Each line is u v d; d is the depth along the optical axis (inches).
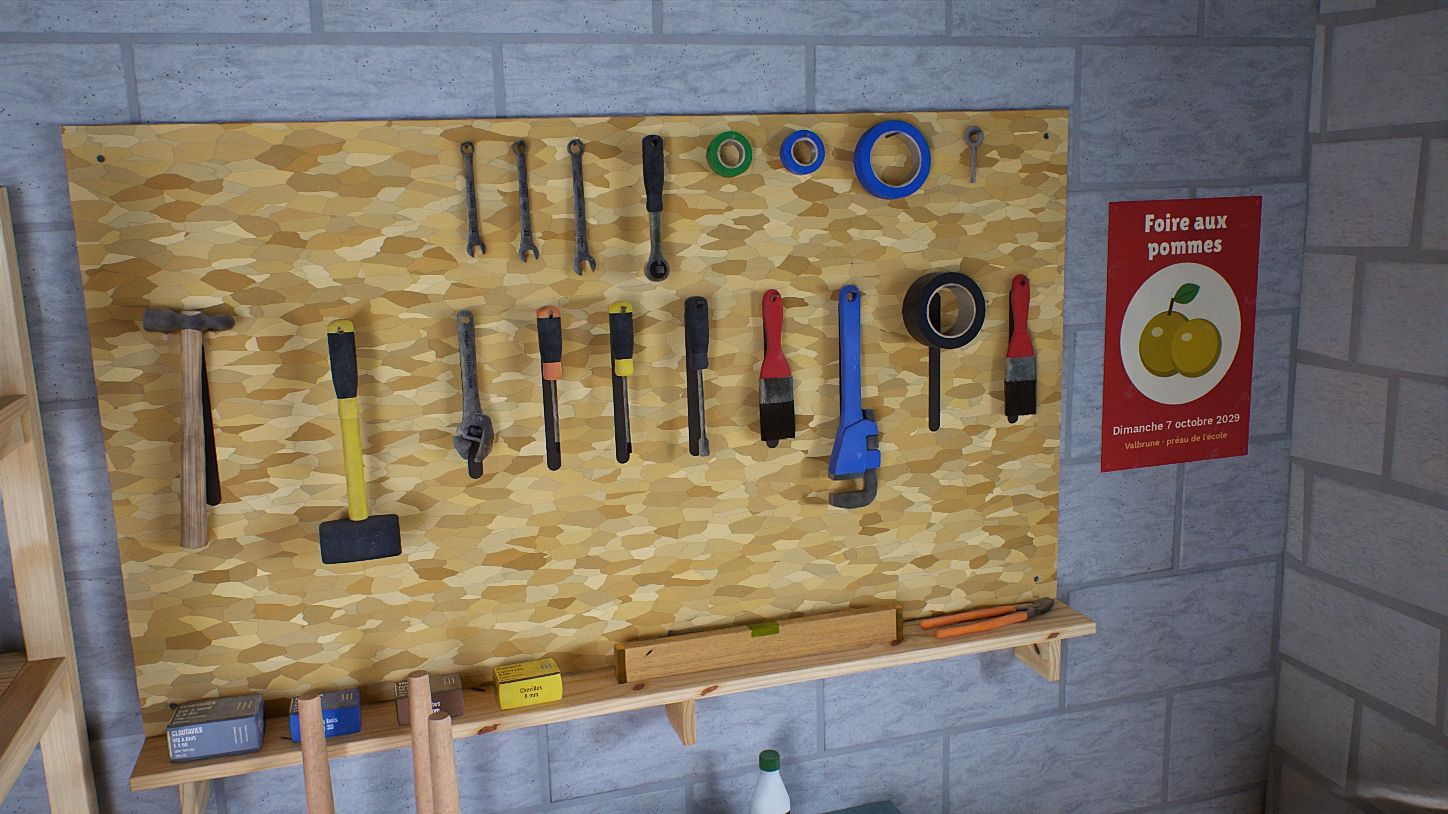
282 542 60.90
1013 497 73.77
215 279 57.72
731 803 72.51
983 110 69.36
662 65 63.26
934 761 76.50
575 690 64.64
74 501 58.37
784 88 65.52
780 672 66.14
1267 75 74.84
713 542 68.18
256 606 61.08
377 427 61.31
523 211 61.15
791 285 66.81
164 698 60.52
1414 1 68.26
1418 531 71.08
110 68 55.49
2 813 59.94
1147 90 72.42
